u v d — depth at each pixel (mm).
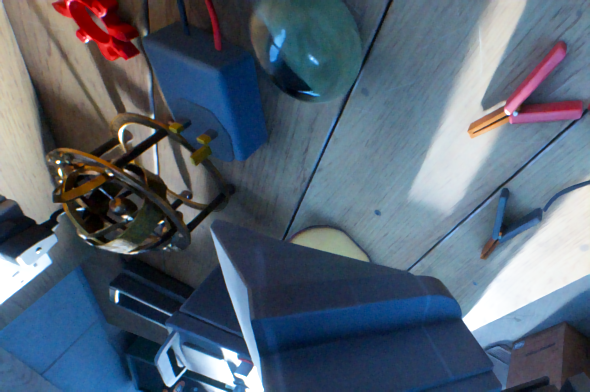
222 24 269
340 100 299
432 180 346
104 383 1213
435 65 262
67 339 812
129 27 281
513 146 300
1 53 310
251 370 452
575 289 1748
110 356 1113
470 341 52
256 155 366
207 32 274
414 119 299
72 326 798
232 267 53
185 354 462
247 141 312
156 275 616
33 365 748
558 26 228
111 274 679
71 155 298
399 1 235
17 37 314
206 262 566
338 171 361
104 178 306
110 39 282
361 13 244
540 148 297
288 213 429
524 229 349
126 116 338
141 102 343
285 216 435
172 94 276
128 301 659
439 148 316
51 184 443
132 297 603
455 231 395
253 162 375
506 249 401
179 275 622
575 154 294
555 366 1852
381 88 284
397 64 267
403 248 438
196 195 438
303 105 309
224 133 293
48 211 464
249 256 57
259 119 317
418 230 406
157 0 265
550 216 351
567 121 274
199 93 270
